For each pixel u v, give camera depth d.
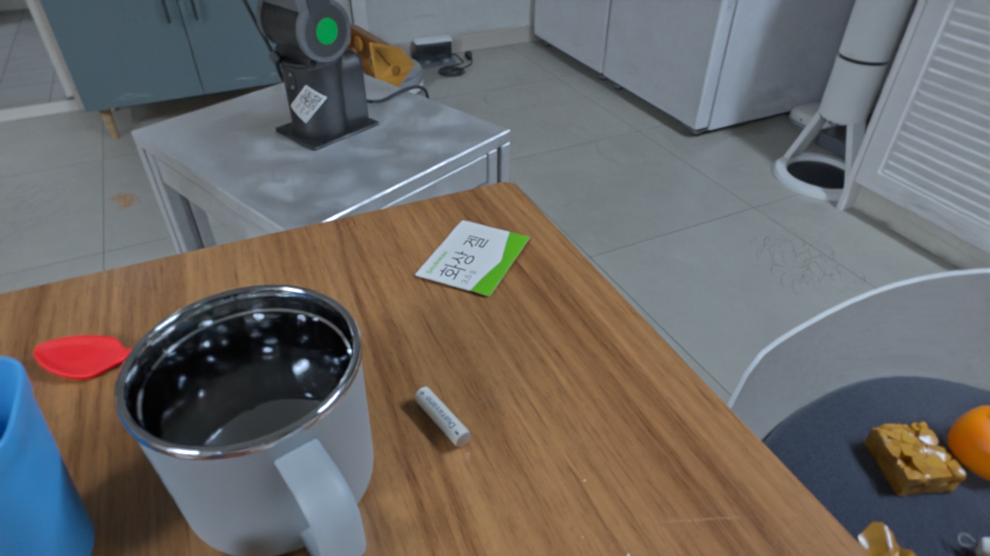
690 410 0.371
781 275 1.685
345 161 0.689
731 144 2.294
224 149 0.708
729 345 1.473
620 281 1.658
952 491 0.601
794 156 2.171
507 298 0.450
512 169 2.131
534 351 0.409
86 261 1.705
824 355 0.701
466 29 3.009
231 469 0.250
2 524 0.239
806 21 2.215
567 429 0.360
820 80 2.426
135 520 0.313
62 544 0.270
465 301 0.447
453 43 3.006
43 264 1.693
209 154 0.699
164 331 0.298
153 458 0.257
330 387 0.352
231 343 0.329
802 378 0.693
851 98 1.871
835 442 0.648
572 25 2.796
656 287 1.640
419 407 0.371
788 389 0.684
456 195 0.561
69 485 0.279
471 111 2.502
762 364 0.640
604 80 2.775
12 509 0.239
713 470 0.339
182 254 0.488
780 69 2.293
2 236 1.794
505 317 0.434
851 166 1.960
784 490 0.330
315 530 0.240
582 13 2.704
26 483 0.242
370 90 0.847
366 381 0.387
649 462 0.343
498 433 0.357
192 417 0.325
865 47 1.784
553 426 0.361
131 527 0.310
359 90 0.734
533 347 0.411
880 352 0.729
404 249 0.496
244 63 2.277
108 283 0.459
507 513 0.318
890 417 0.675
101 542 0.304
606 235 1.826
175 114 2.454
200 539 0.306
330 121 0.714
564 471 0.338
